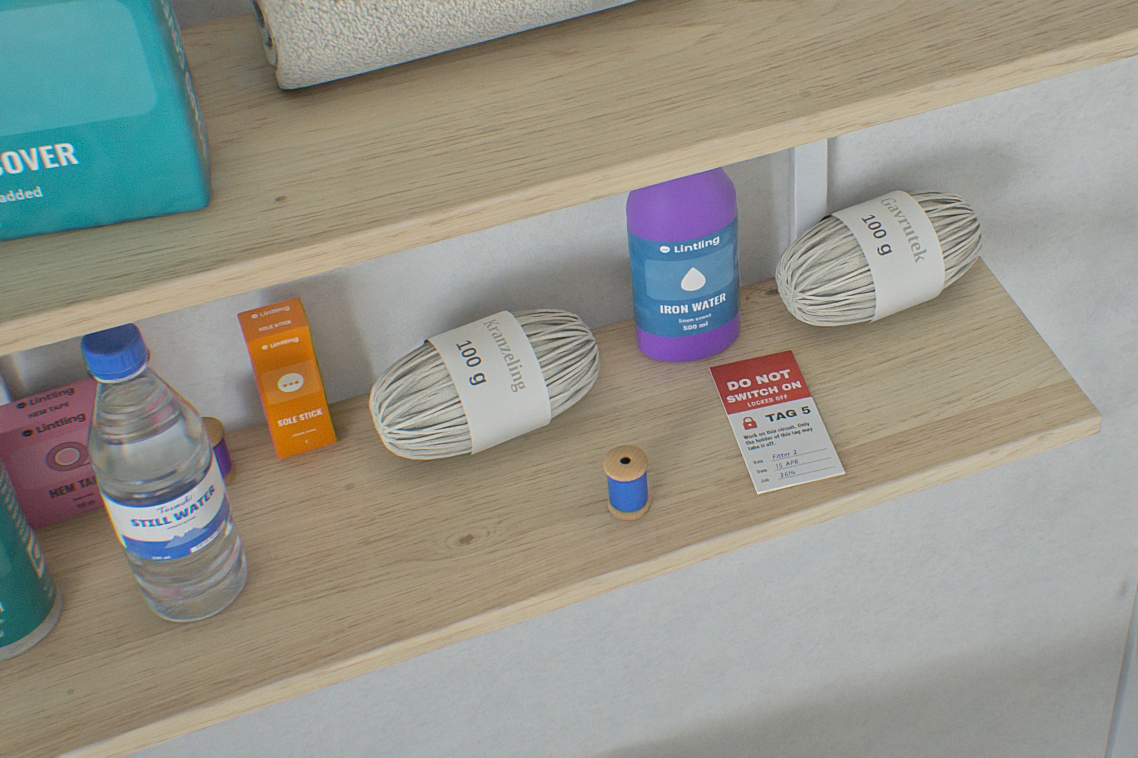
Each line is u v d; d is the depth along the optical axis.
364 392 1.280
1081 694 1.934
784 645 1.673
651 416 1.238
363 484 1.200
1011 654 1.831
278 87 0.989
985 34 1.010
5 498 1.051
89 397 1.140
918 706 1.828
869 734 1.826
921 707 1.831
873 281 1.254
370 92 0.983
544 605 1.133
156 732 1.072
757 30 1.018
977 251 1.296
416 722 1.539
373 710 1.507
